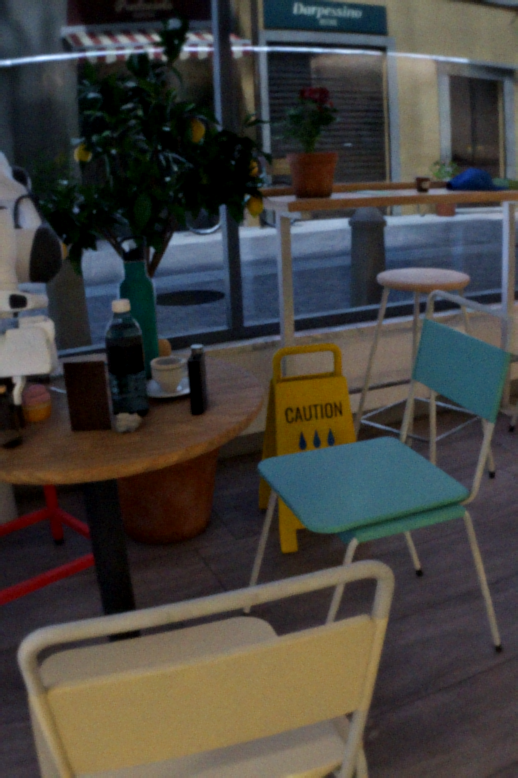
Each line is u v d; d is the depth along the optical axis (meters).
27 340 1.139
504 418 3.252
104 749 0.662
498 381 1.545
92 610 1.993
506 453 2.893
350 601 2.008
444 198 2.687
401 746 1.456
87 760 0.664
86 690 0.611
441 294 1.763
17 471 1.095
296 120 2.585
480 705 1.557
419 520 1.514
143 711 0.650
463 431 3.134
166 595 2.067
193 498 2.315
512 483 2.639
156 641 1.134
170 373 1.384
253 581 1.911
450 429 3.162
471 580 2.064
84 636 0.575
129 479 2.244
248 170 2.142
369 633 0.703
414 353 2.733
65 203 2.052
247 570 2.185
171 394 1.378
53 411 1.345
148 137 2.072
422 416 3.323
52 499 2.295
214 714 0.687
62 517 2.254
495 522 2.376
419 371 1.838
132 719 0.651
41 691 0.593
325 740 0.911
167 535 2.331
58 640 0.568
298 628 1.901
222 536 2.385
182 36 1.910
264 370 2.949
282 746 0.903
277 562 2.223
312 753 0.888
